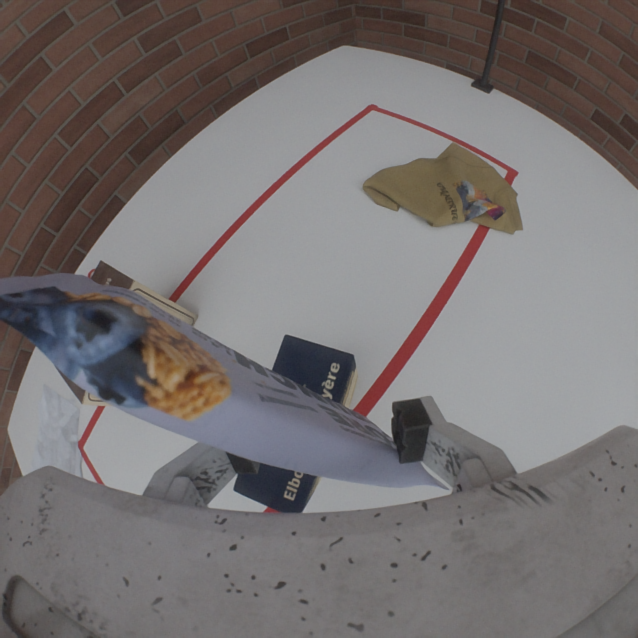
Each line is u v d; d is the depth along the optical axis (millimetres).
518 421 295
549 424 283
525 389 305
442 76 528
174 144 718
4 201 338
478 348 333
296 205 441
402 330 357
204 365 52
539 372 307
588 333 303
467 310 350
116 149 563
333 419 78
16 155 302
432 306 359
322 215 427
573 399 283
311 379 149
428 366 338
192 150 549
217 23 470
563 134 422
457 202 366
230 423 50
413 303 364
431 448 76
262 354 376
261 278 410
